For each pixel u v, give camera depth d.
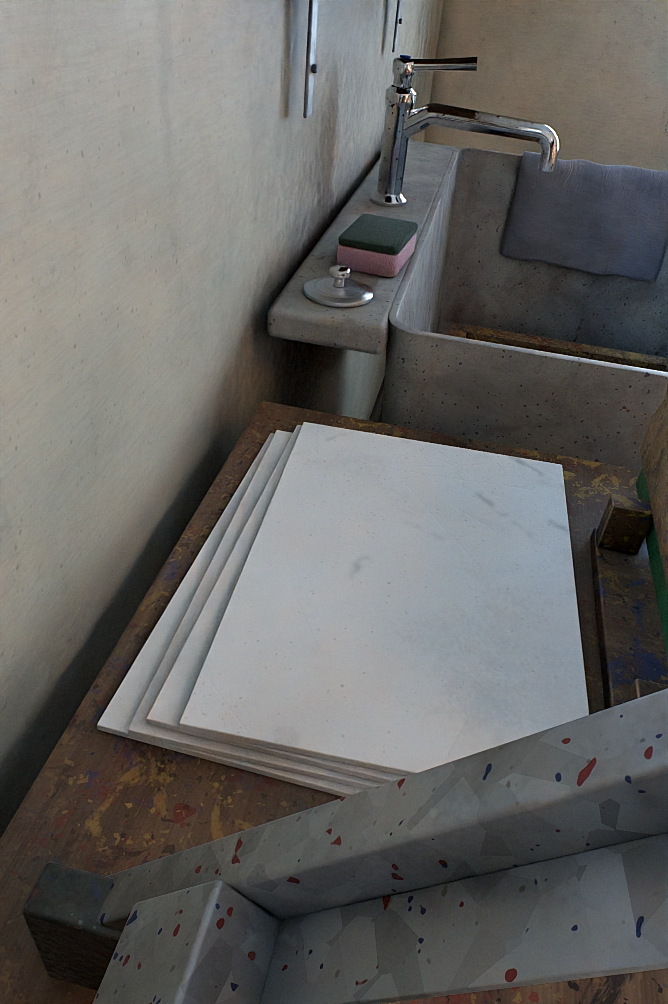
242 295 0.653
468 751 0.374
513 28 1.806
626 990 0.311
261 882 0.213
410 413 0.720
